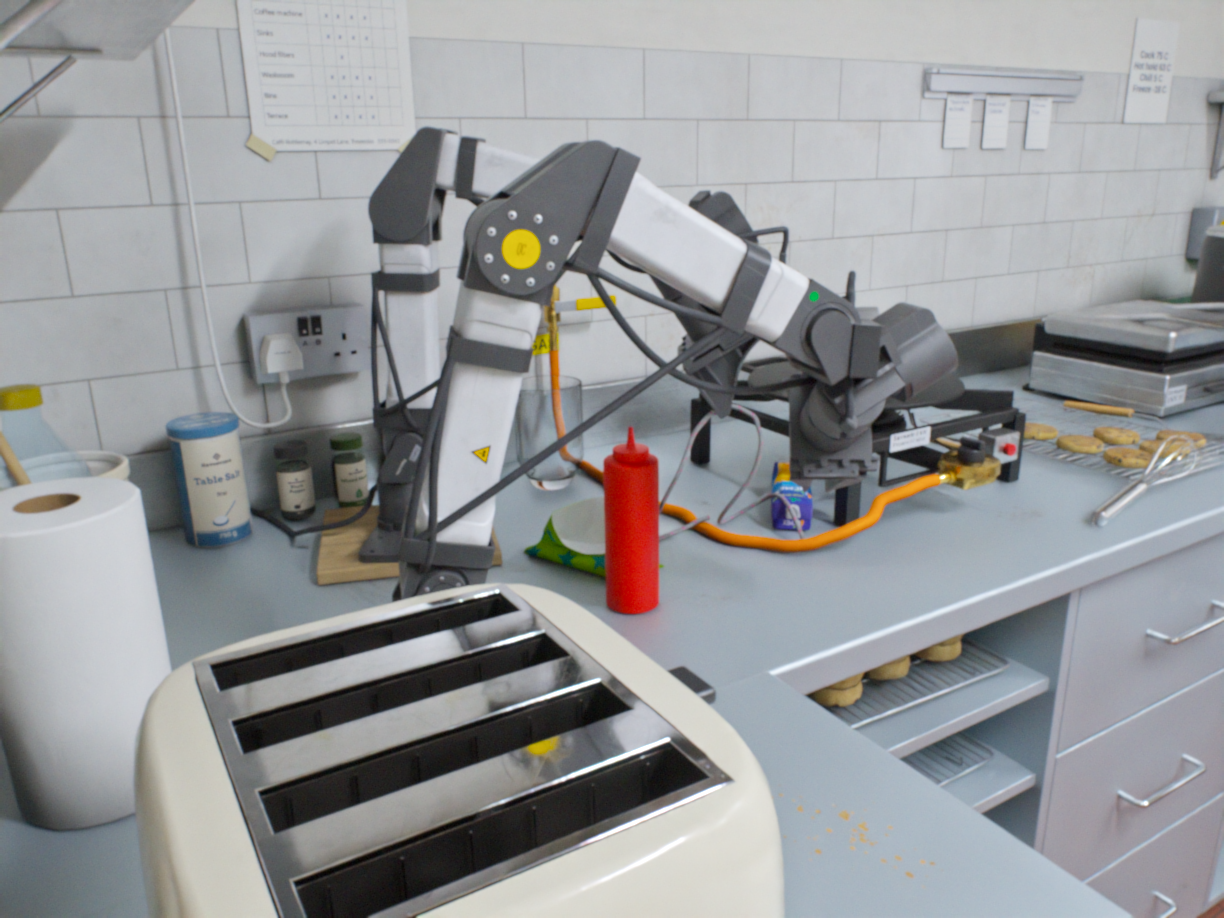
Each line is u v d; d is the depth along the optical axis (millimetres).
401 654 508
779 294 721
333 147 1214
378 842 367
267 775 408
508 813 393
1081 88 1920
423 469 681
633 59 1404
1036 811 1225
